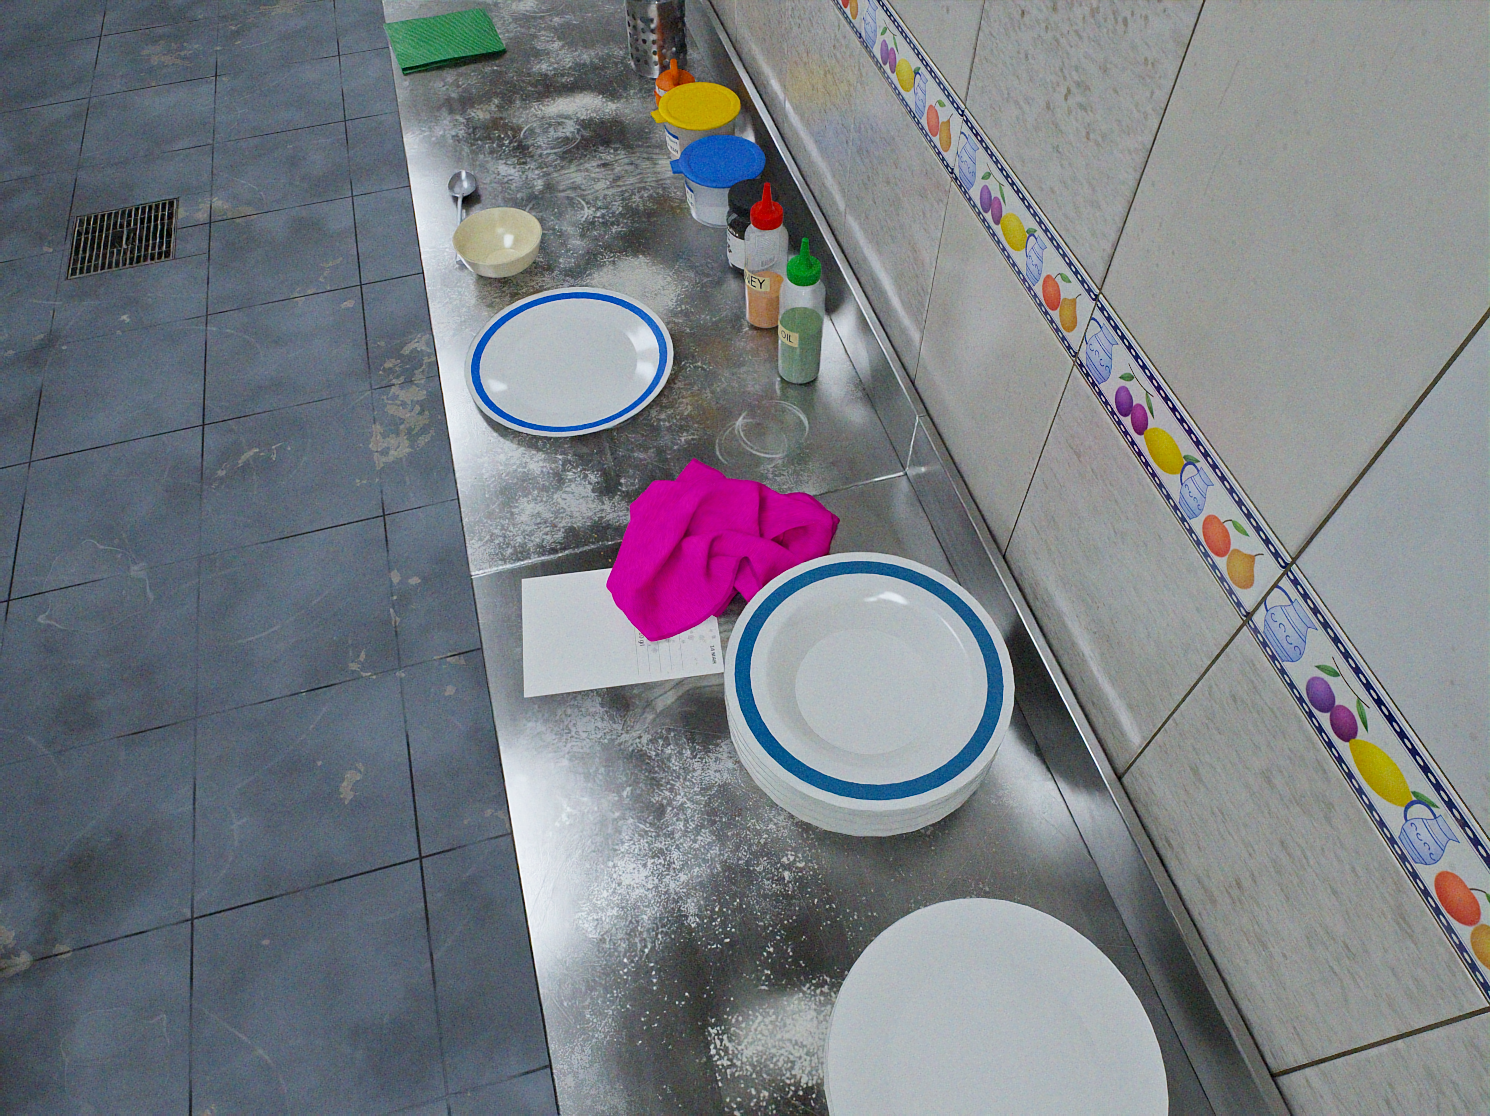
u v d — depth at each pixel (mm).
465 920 1764
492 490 1187
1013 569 1023
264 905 1779
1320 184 518
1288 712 647
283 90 3254
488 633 1077
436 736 1962
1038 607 985
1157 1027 853
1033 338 864
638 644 1067
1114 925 901
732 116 1478
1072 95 719
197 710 1996
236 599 2144
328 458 2364
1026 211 823
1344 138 496
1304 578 605
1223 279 610
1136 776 869
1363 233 499
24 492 2315
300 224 2859
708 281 1392
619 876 930
